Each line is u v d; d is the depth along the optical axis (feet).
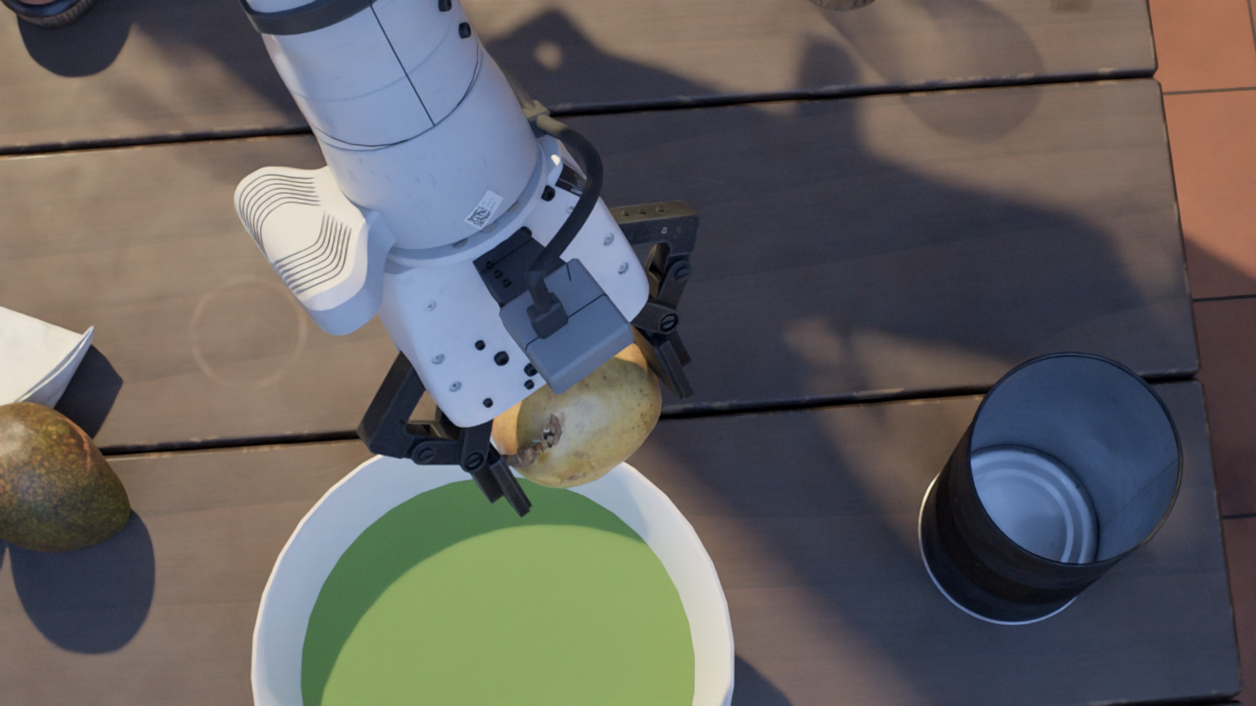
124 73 4.356
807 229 4.289
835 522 4.137
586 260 3.022
